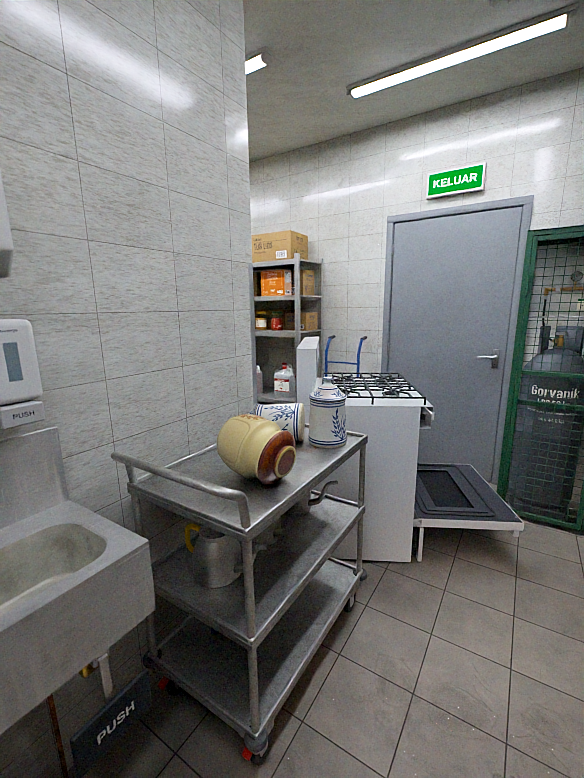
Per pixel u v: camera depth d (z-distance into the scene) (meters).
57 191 0.951
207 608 1.099
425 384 3.088
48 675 0.694
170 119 1.208
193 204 1.324
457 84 2.373
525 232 2.512
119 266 1.115
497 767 1.141
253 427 1.126
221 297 1.494
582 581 1.899
